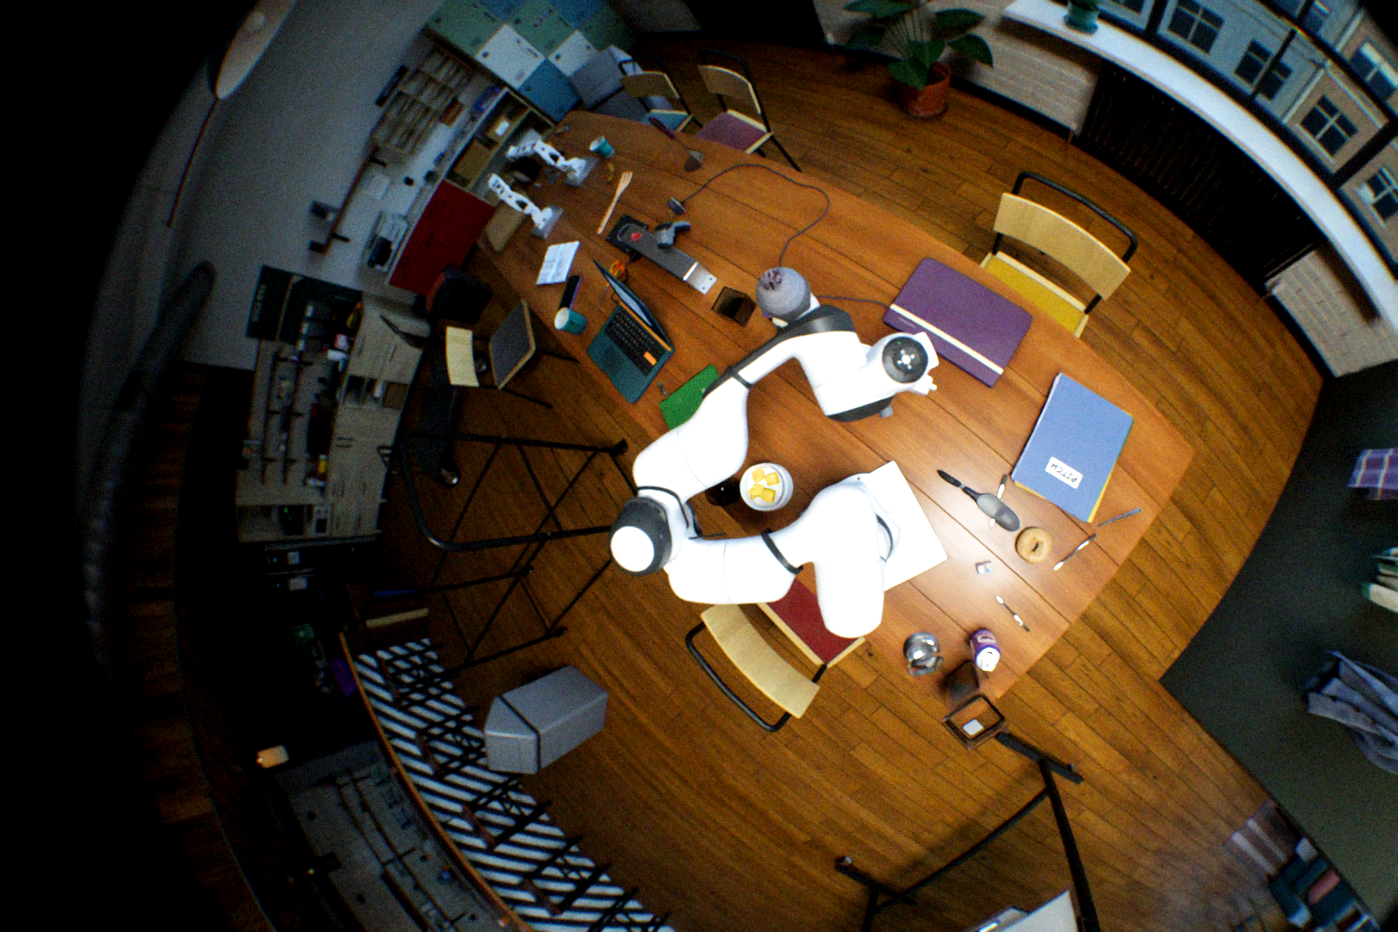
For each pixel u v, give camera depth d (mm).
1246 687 795
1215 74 470
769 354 582
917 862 1612
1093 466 815
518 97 1946
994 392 913
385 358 2530
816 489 1038
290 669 1971
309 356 1973
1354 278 475
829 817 1766
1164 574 1342
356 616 2155
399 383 2873
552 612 2312
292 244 1230
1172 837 1138
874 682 1720
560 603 2284
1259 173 601
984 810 1532
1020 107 1413
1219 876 893
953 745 1603
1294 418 1072
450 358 1627
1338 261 521
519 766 1526
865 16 1333
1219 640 1088
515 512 2422
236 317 972
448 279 2164
